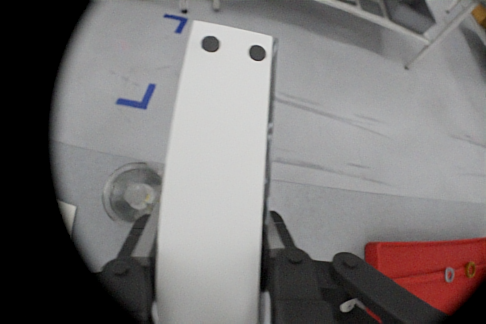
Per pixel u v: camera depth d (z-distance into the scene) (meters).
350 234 0.236
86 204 0.172
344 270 0.065
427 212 0.279
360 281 0.061
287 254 0.070
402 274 0.230
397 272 0.230
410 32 1.459
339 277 0.064
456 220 0.289
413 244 0.227
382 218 0.256
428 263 0.245
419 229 0.265
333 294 0.064
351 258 0.069
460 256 0.263
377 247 0.213
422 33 1.478
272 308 0.067
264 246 0.075
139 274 0.051
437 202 0.292
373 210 0.257
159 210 0.084
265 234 0.080
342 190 0.256
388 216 0.259
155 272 0.061
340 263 0.068
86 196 0.174
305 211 0.232
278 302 0.051
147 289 0.056
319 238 0.225
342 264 0.068
